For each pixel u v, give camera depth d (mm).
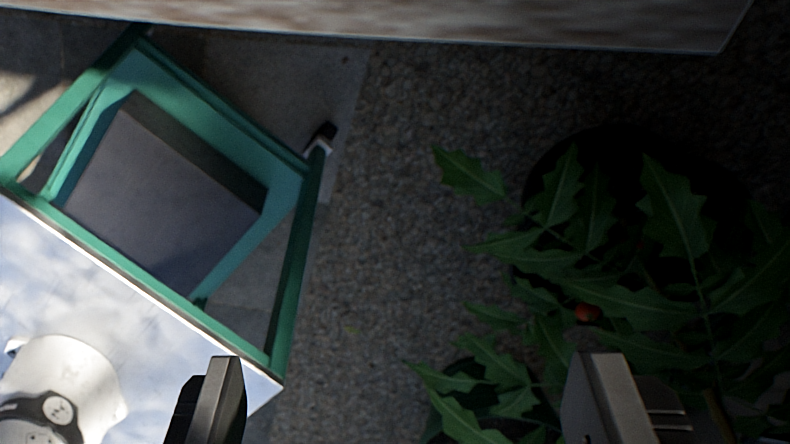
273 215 1229
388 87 1240
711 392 788
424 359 1602
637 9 412
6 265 772
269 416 1872
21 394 769
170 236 1206
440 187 1332
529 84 1184
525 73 1176
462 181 1001
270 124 1341
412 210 1376
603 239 949
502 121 1231
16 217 722
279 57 1259
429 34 446
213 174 1122
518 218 984
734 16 403
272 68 1275
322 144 1249
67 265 745
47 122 832
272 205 1217
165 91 1140
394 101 1255
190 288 1269
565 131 1216
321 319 1609
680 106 1152
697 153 1188
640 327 779
